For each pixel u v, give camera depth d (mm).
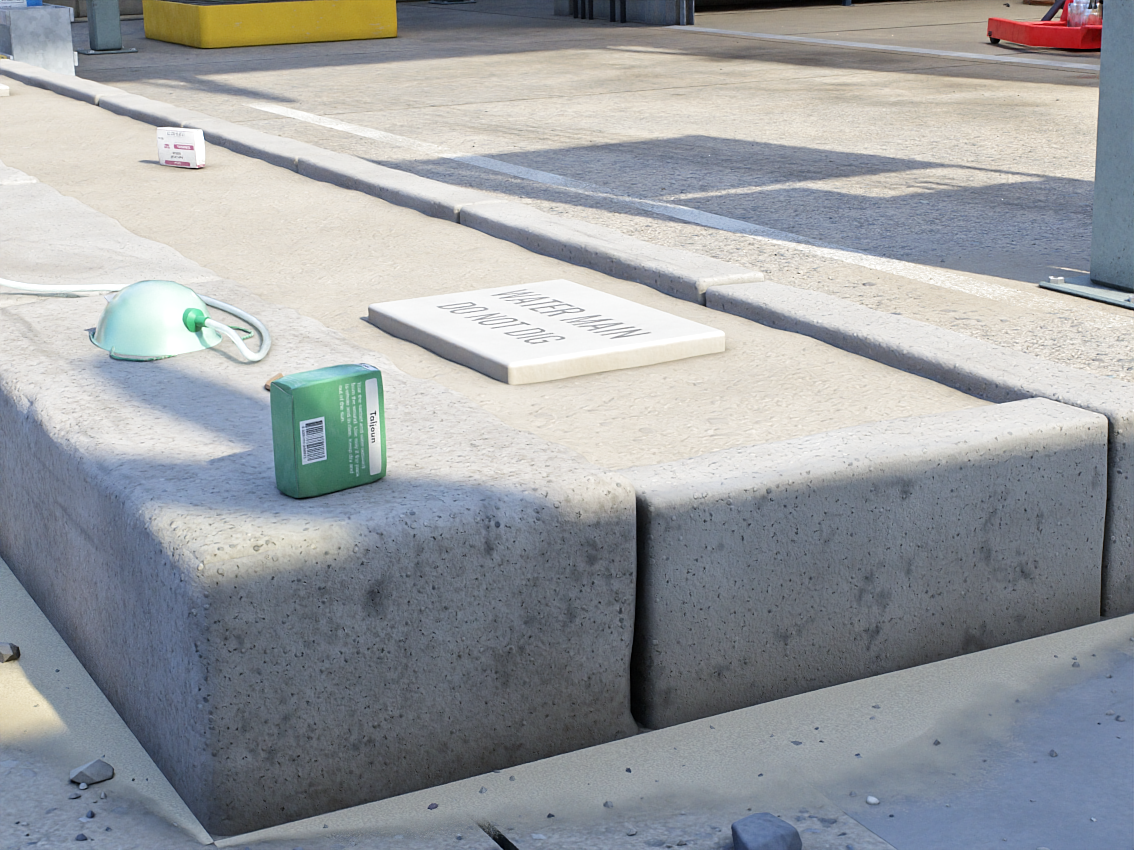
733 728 1284
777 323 1813
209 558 1123
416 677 1193
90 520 1322
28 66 4675
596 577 1239
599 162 3985
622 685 1272
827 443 1360
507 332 1738
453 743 1217
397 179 2665
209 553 1127
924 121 4542
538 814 1175
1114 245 2583
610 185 3672
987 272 2774
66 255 2067
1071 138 4185
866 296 2631
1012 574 1409
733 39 7115
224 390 1476
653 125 4587
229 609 1124
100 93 3947
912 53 6358
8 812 1195
